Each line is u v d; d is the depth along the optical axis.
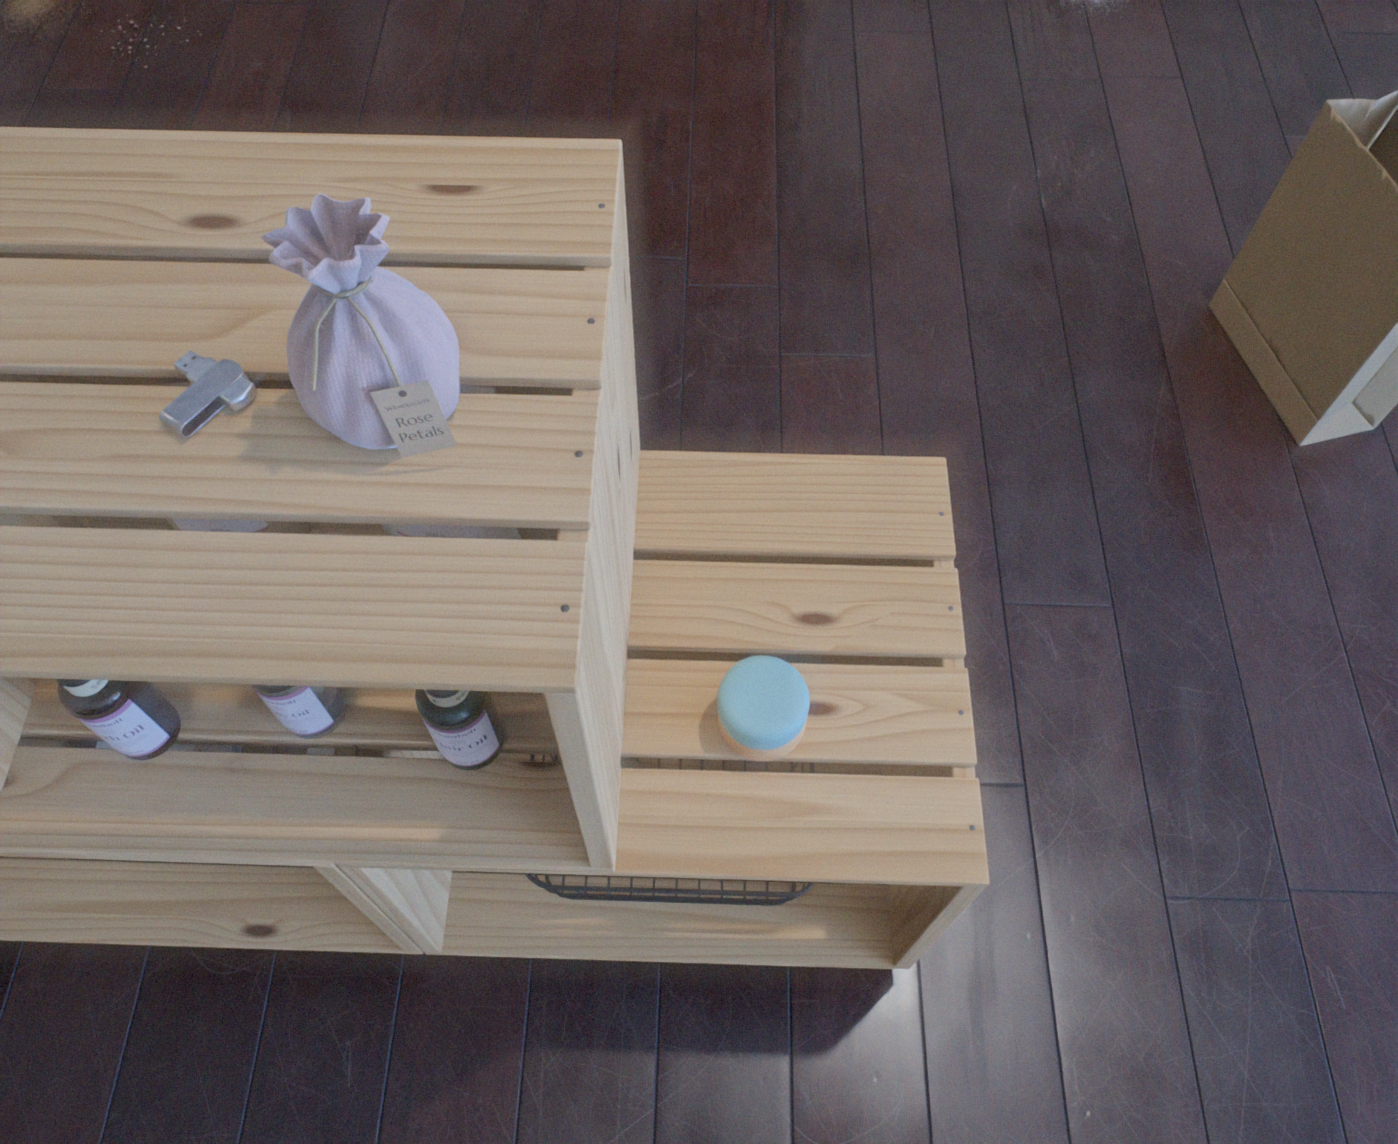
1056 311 1.537
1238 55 1.801
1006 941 1.127
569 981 1.109
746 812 0.816
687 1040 1.082
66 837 0.798
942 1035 1.084
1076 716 1.246
